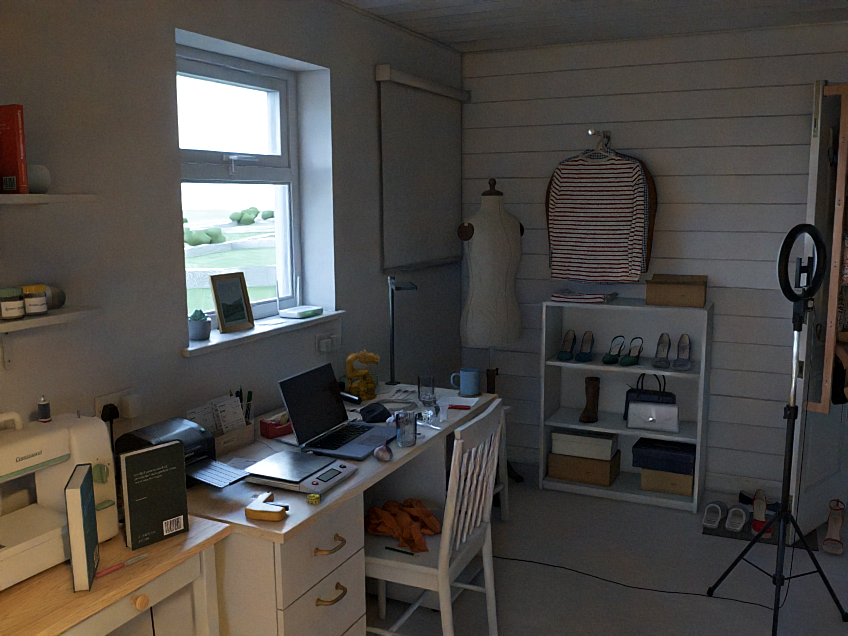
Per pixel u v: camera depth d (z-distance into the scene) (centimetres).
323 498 202.4
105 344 217.4
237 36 259.8
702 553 329.0
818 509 348.5
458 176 430.3
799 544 334.2
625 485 395.8
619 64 392.7
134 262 225.3
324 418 254.9
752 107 368.1
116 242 218.7
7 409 190.3
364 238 345.1
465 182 438.9
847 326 323.3
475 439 224.3
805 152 360.7
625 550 333.1
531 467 438.4
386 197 356.6
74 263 206.1
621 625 273.8
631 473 413.0
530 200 423.5
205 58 269.8
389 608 287.2
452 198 424.4
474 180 436.3
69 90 201.0
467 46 410.9
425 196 393.7
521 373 439.8
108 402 218.8
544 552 332.2
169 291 238.9
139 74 222.2
